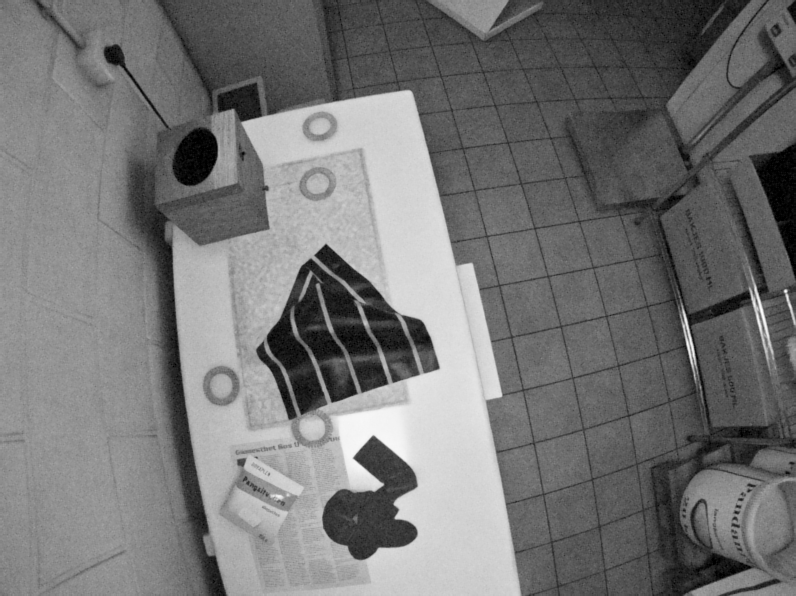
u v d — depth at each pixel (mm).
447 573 761
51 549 471
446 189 1869
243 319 865
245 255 894
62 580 478
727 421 1380
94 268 746
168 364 1003
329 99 1842
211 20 1259
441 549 772
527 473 1614
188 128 736
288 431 822
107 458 661
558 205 1858
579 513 1574
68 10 678
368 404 830
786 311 1256
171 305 1081
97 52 705
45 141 605
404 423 827
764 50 1308
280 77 1637
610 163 1822
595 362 1709
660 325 1743
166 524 790
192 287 883
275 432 821
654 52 2094
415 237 908
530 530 1562
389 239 907
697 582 1359
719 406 1427
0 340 468
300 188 914
